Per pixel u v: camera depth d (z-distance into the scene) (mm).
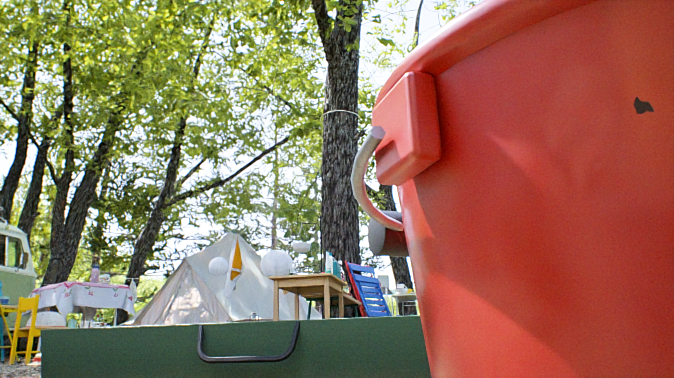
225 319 8000
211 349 957
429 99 111
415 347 886
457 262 108
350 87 5451
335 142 5267
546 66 94
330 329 921
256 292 8910
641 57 85
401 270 13587
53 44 8629
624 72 86
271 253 5968
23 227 11316
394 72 123
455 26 104
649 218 81
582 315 85
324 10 4801
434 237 116
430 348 124
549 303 89
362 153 124
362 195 148
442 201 112
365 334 907
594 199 86
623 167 84
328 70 5586
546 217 91
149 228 12596
